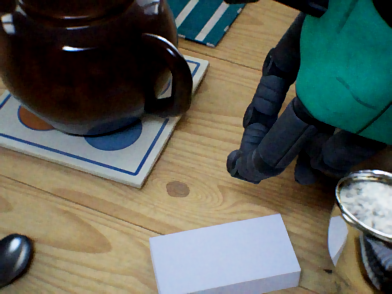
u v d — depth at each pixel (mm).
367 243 391
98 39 495
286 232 498
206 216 534
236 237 496
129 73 511
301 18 384
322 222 529
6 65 520
